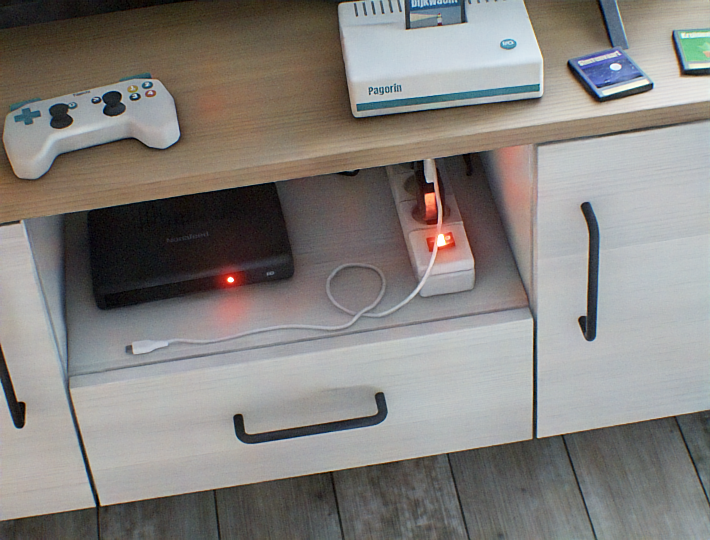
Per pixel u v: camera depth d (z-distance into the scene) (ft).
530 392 5.341
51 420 5.134
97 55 5.097
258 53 5.026
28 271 4.735
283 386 5.172
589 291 4.926
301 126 4.718
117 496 5.400
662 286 5.113
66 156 4.705
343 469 5.910
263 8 5.223
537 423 5.443
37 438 5.178
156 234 5.409
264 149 4.649
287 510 5.784
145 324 5.246
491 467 5.858
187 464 5.344
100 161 4.672
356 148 4.616
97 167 4.652
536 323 5.158
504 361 5.232
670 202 4.893
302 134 4.688
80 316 5.301
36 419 5.123
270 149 4.646
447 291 5.218
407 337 5.111
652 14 5.019
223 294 5.325
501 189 5.393
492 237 5.429
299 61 4.974
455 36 4.735
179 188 4.615
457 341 5.147
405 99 4.668
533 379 5.378
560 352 5.241
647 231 4.956
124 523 5.798
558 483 5.773
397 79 4.623
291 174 4.636
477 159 5.755
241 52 5.039
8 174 4.663
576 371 5.307
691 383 5.421
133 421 5.185
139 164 4.645
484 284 5.257
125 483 5.365
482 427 5.418
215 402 5.178
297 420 5.279
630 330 5.220
